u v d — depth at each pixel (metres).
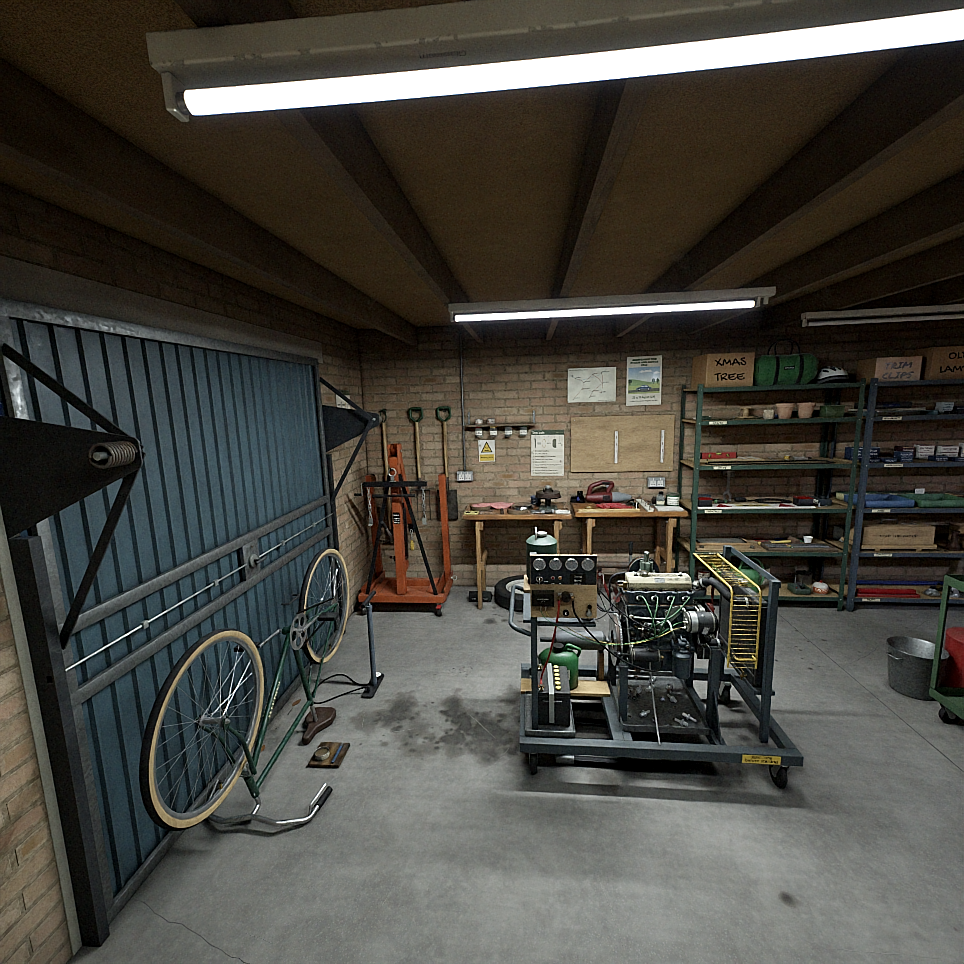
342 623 3.132
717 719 2.290
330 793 2.287
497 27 0.622
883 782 2.290
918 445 3.974
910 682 2.884
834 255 2.195
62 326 1.623
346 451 4.127
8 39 0.909
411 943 1.665
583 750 2.273
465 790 2.289
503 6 0.618
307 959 1.630
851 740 2.561
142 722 1.921
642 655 2.351
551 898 1.796
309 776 2.406
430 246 1.999
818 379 3.919
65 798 1.603
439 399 4.480
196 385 2.245
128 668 1.827
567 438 4.432
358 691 3.091
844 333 4.072
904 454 3.822
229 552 2.433
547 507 4.228
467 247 2.148
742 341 4.154
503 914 1.746
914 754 2.460
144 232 1.881
